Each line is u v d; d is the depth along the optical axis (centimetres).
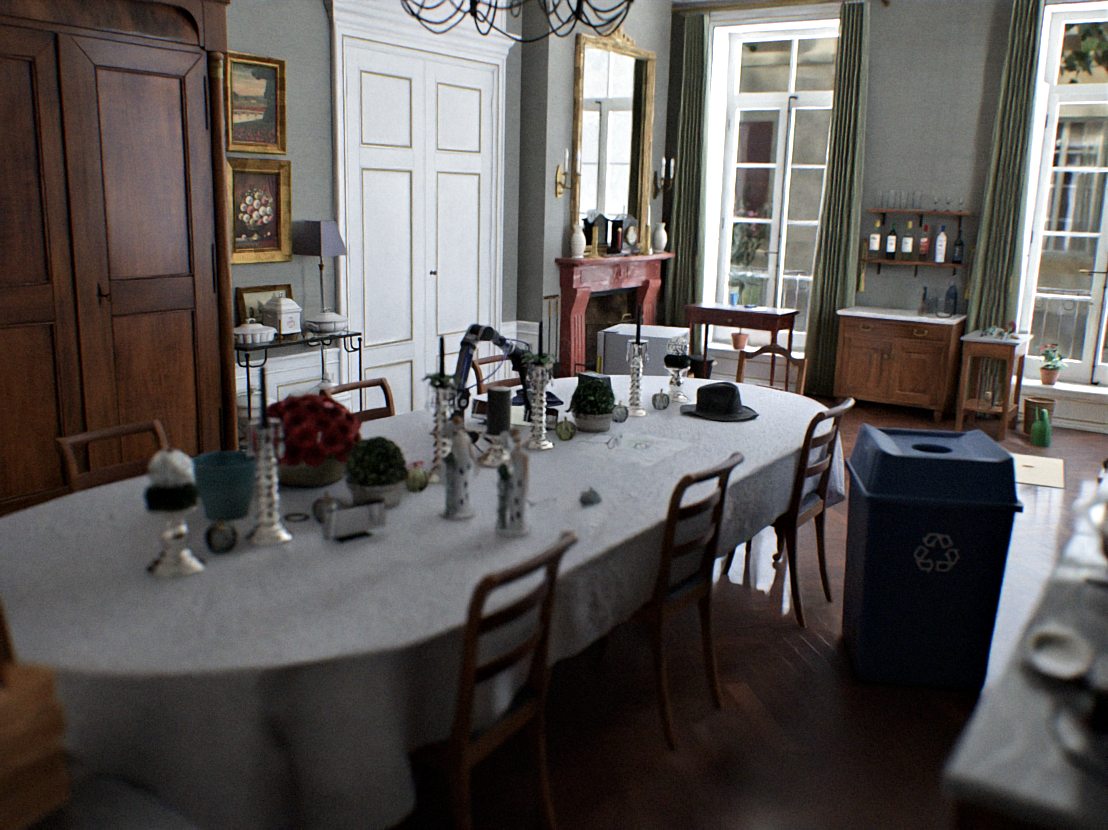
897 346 799.5
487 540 279.6
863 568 353.3
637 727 328.1
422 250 702.9
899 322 795.6
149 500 243.7
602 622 281.9
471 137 729.8
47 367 427.2
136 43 438.2
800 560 483.0
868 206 842.9
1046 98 773.0
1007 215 775.5
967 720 338.5
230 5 546.2
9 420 416.9
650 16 864.2
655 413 446.6
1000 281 788.0
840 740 323.7
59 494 438.4
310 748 212.3
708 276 938.6
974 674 355.3
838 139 831.7
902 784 300.4
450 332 741.5
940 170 807.4
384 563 260.4
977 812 134.0
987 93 779.6
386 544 274.2
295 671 205.4
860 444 374.2
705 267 931.1
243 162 561.2
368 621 225.3
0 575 245.4
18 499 423.6
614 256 819.6
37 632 215.1
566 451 377.5
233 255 567.7
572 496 322.1
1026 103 755.0
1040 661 161.7
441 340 325.5
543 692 255.9
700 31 876.0
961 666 355.2
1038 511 570.7
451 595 240.5
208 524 286.0
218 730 202.0
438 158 703.1
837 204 841.7
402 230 683.7
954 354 797.9
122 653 206.8
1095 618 184.7
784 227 915.9
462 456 295.9
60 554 260.2
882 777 303.7
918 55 802.1
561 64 765.9
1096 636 177.0
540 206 776.8
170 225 464.8
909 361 796.4
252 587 242.6
